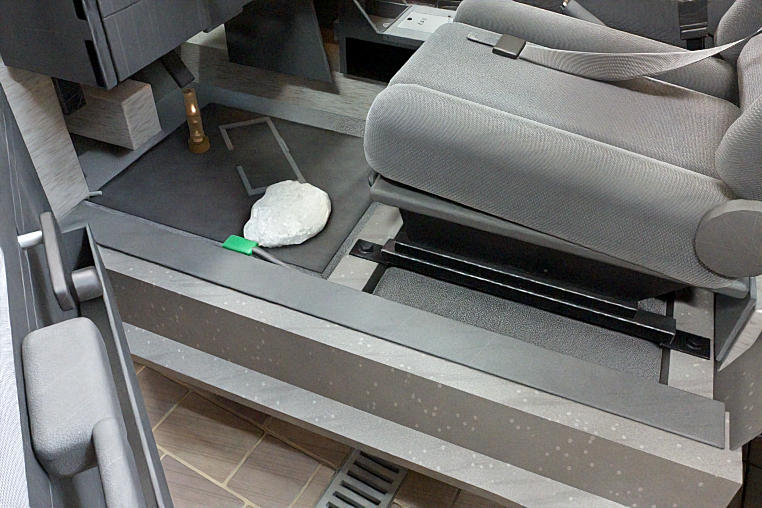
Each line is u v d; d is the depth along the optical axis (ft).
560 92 2.777
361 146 4.161
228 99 4.644
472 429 2.603
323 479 3.456
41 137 3.025
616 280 2.687
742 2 2.810
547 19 3.208
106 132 3.784
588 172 2.271
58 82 2.967
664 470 2.314
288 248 3.374
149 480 2.052
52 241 1.664
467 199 2.516
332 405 2.855
